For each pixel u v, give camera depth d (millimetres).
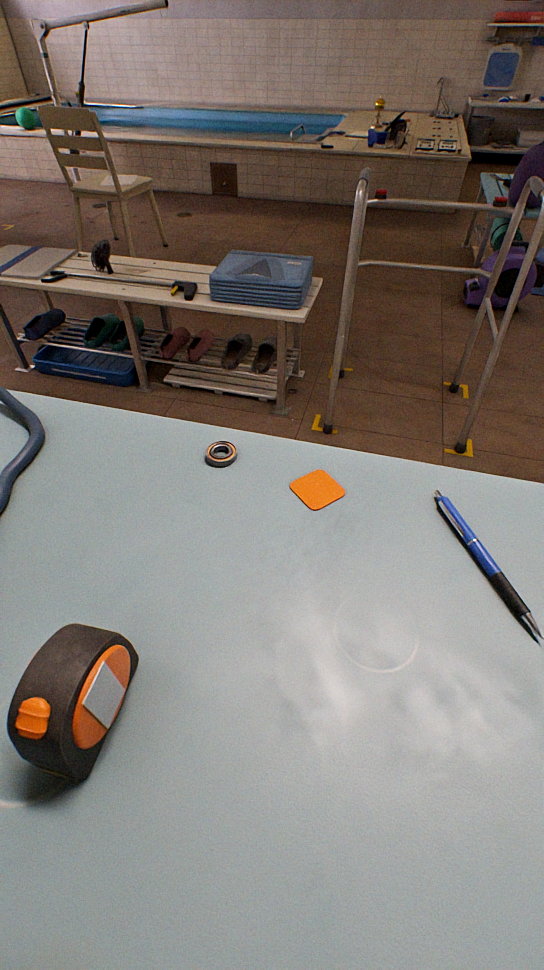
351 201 4112
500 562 347
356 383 2100
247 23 5316
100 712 237
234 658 294
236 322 2523
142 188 2988
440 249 3350
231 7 5257
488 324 2517
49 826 232
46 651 230
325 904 212
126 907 211
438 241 3473
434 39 5012
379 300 2730
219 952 201
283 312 1607
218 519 376
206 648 299
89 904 212
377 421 1901
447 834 230
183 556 350
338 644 301
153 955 200
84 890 215
